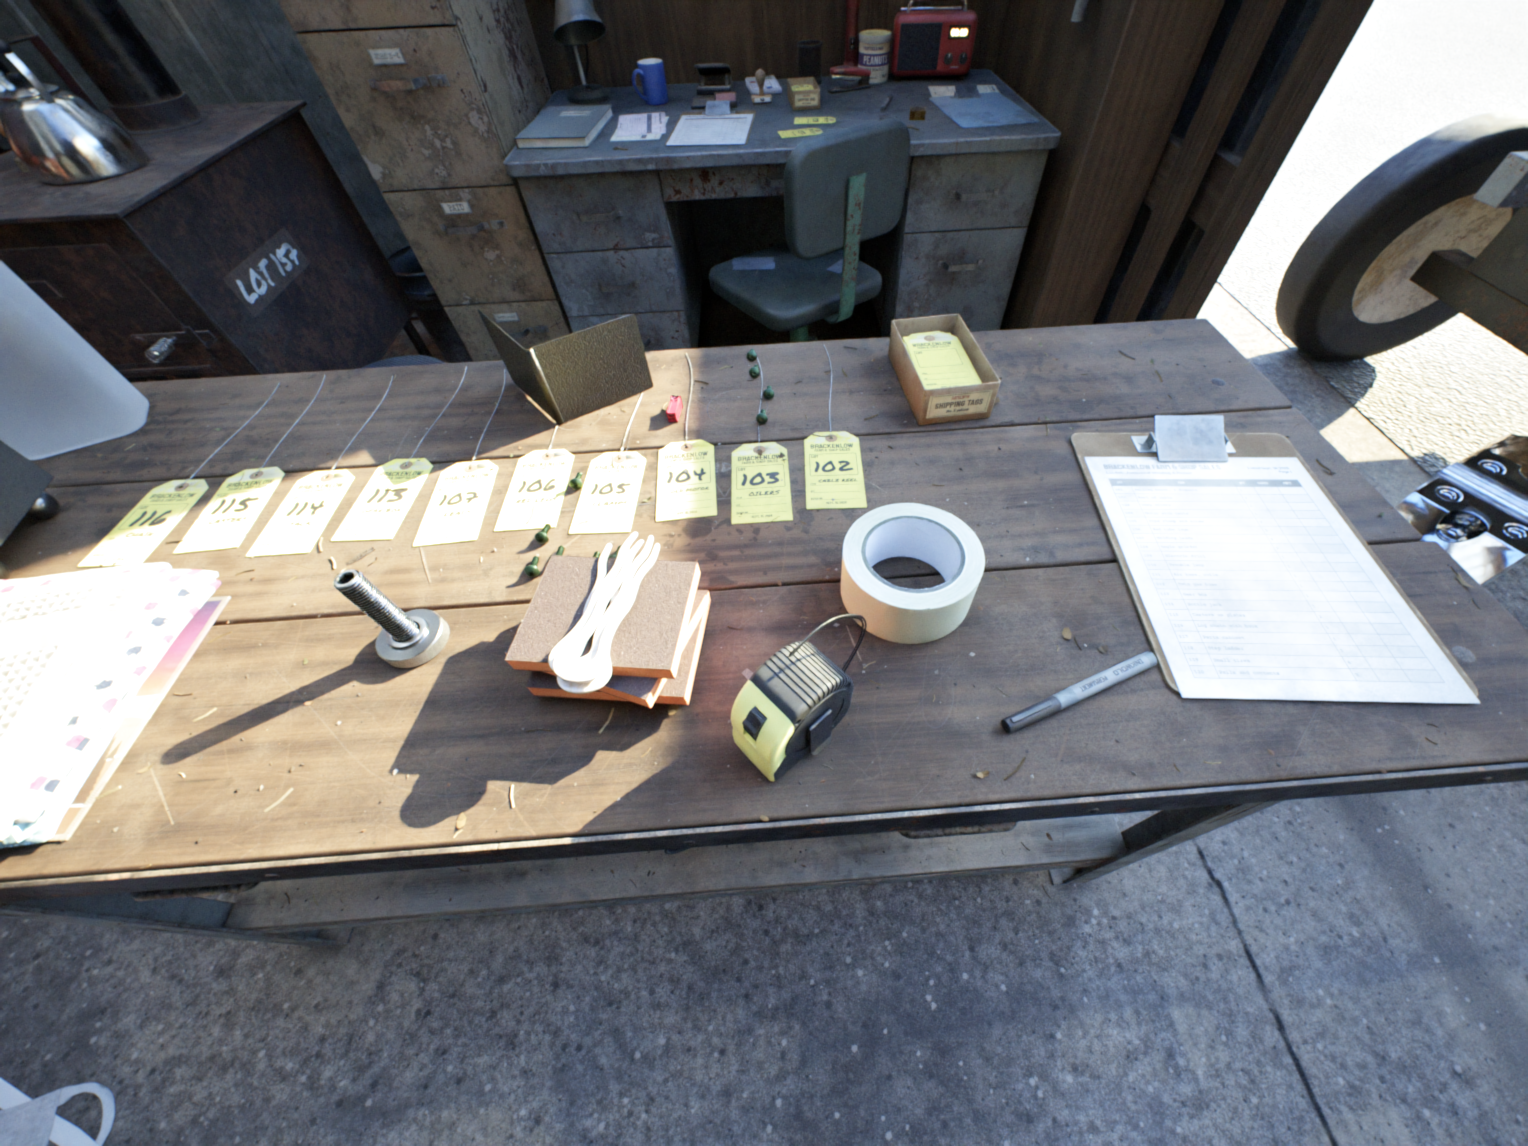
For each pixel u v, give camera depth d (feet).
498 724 1.373
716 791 1.263
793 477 1.883
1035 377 2.194
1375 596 1.522
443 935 3.505
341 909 2.962
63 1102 3.066
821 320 7.890
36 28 5.585
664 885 2.993
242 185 4.386
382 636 1.483
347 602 1.612
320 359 5.024
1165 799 1.256
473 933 3.508
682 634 1.326
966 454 1.931
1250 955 3.341
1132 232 5.483
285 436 2.085
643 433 2.044
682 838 1.237
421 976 3.380
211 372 4.333
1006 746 1.309
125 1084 3.113
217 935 2.881
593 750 1.327
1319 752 1.282
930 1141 2.899
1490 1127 2.879
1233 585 1.556
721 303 8.252
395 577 1.663
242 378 2.328
